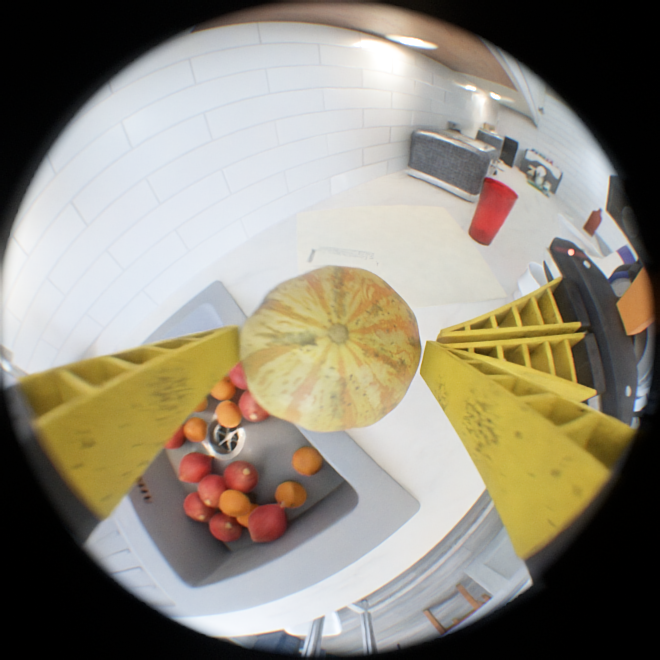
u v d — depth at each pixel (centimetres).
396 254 40.0
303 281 9.1
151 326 36.2
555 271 9.2
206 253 40.3
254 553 21.9
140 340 34.8
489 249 40.5
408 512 18.8
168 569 12.1
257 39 10.8
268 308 8.6
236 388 47.6
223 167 29.9
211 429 44.0
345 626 36.1
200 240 37.2
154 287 35.4
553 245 9.3
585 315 6.2
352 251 40.8
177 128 18.5
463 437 5.5
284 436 41.8
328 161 43.7
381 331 7.9
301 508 33.7
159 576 10.4
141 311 35.8
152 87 9.3
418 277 36.8
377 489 20.9
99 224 19.1
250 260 42.1
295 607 11.6
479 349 9.1
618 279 5.1
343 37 15.2
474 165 40.3
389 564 15.5
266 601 11.6
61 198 10.0
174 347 6.8
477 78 27.9
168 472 34.3
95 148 10.1
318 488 36.0
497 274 36.6
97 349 30.0
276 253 42.4
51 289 15.5
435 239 42.0
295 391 7.6
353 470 22.4
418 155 50.8
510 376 5.2
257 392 8.4
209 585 12.1
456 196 53.3
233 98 20.0
